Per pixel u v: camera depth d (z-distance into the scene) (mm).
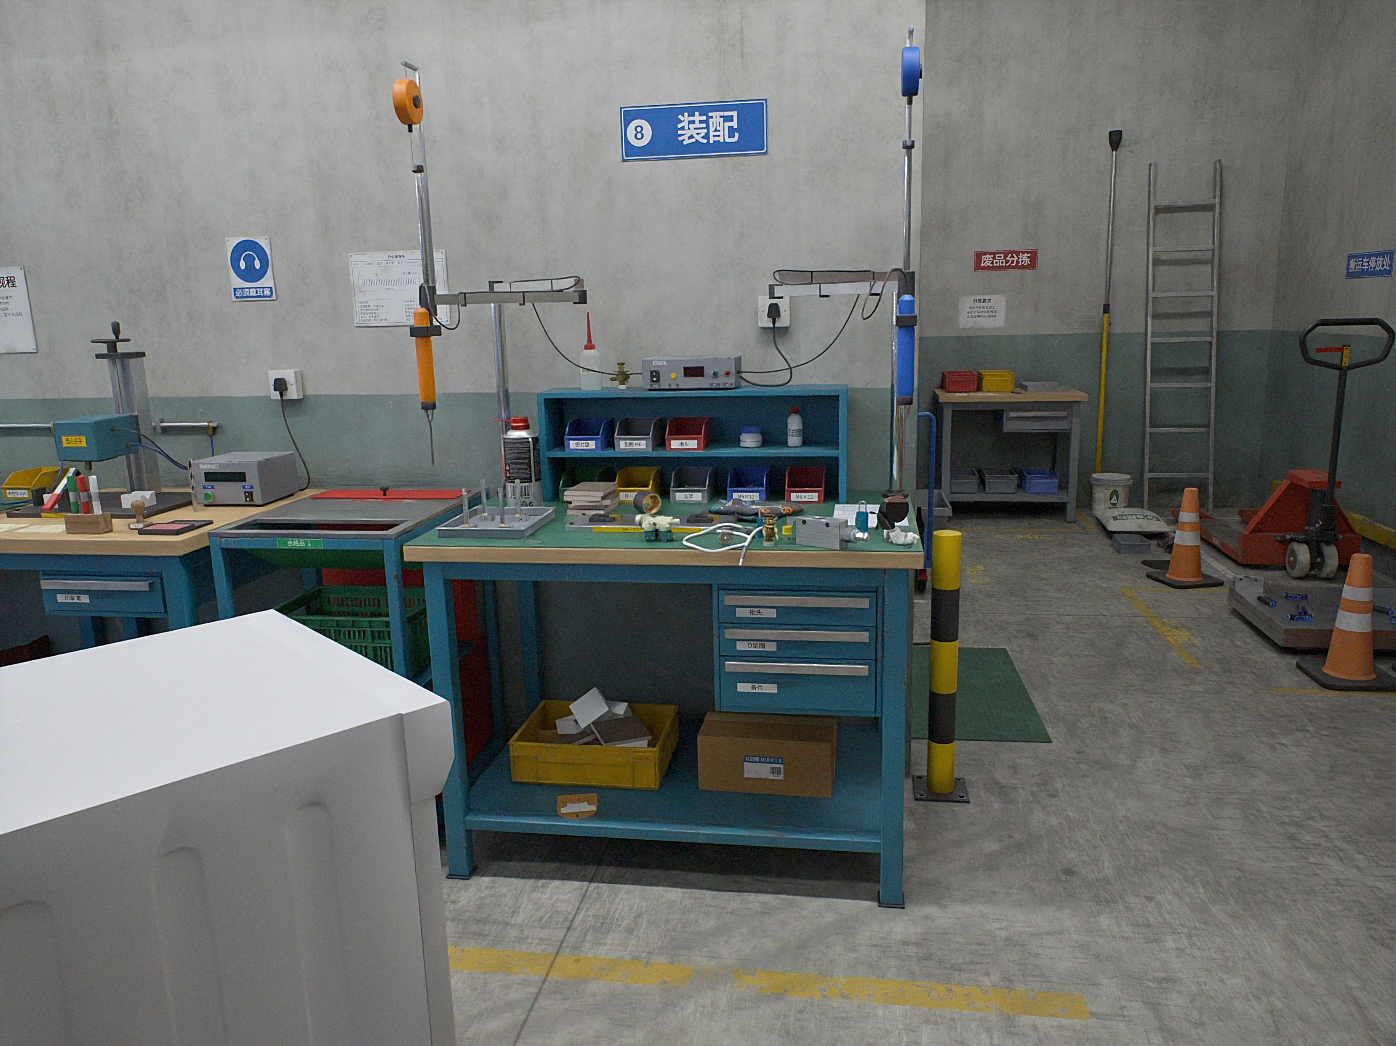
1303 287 5951
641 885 2477
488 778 2710
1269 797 2829
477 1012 2042
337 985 1307
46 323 3145
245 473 2812
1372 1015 1969
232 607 2518
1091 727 3319
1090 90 6281
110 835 1094
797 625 2266
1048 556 5528
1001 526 6286
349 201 2915
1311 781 2915
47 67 2969
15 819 1053
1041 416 6249
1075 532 6075
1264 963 2130
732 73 2682
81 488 2518
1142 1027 1953
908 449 2819
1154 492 6729
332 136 2882
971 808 2811
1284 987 2055
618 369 2798
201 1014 1191
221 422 3124
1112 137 6244
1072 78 6282
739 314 2812
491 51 2765
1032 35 6266
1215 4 6080
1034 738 3232
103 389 3162
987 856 2566
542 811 2524
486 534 2369
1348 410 5388
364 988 1331
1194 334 6486
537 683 3076
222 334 3062
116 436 2811
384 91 2833
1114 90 6261
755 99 2683
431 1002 1405
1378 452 5072
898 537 2197
